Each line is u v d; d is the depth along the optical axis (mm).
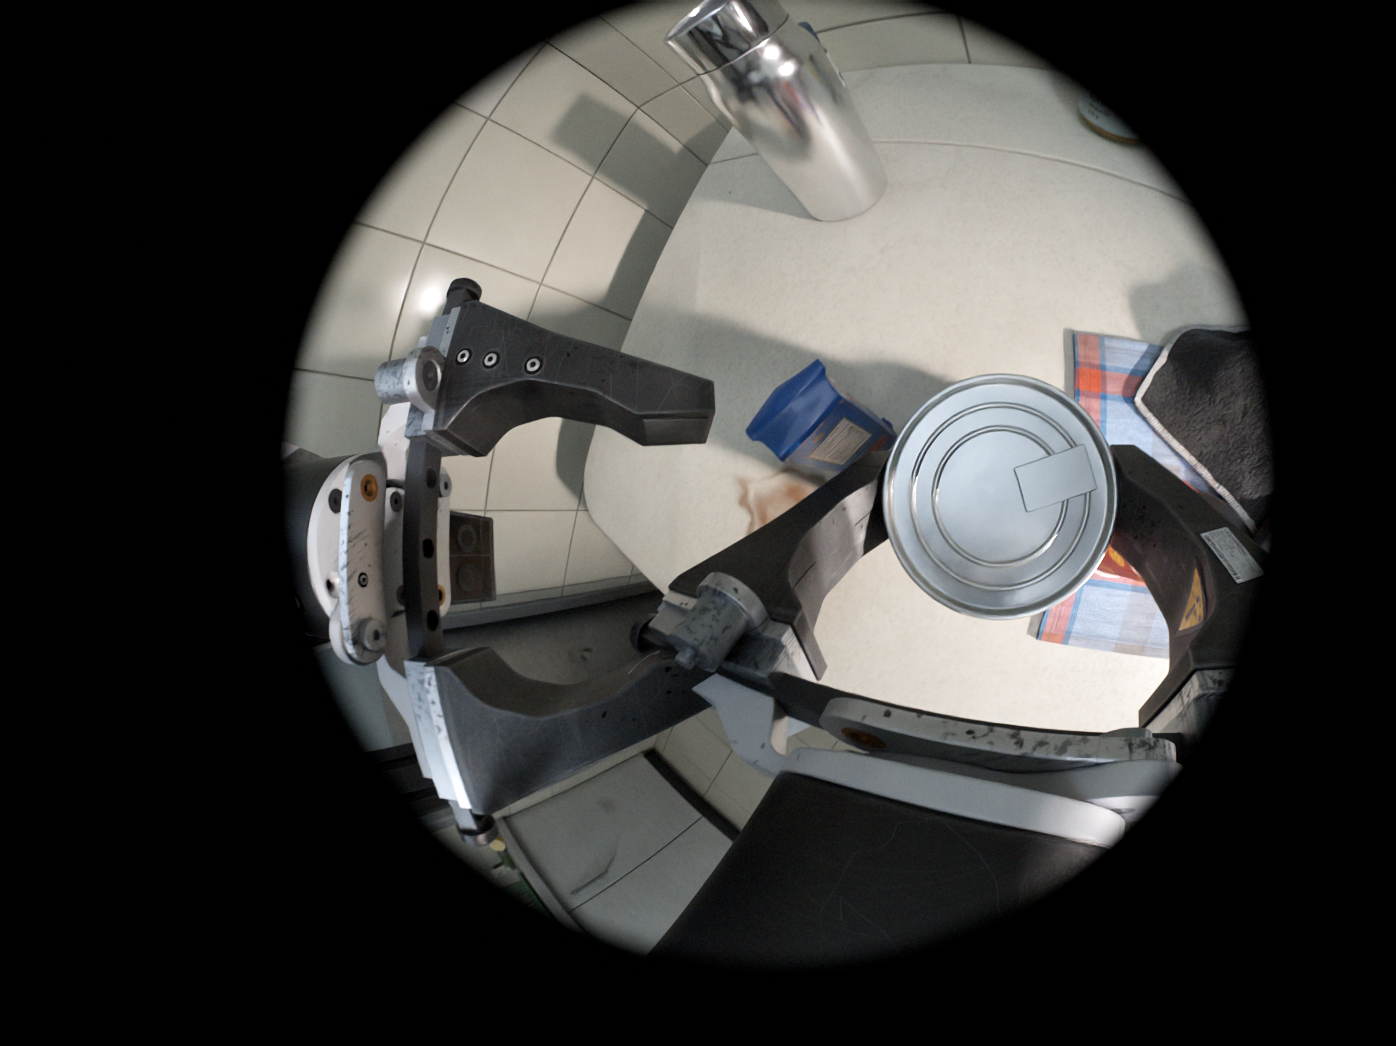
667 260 351
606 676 82
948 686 187
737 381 285
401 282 260
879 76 219
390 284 248
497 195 306
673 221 552
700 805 1212
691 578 95
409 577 60
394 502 65
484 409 76
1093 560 76
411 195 211
